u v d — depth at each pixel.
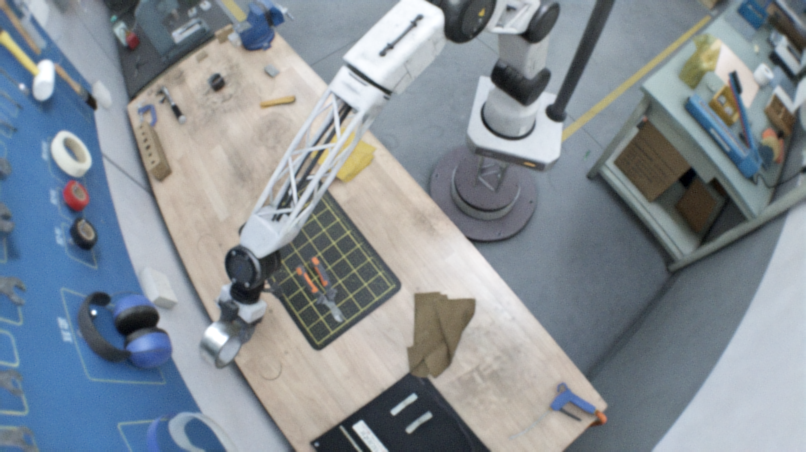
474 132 1.338
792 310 0.596
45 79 0.498
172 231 1.100
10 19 0.391
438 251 1.061
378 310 1.008
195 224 1.106
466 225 1.909
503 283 1.025
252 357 0.964
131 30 1.548
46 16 0.706
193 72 1.349
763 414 0.455
